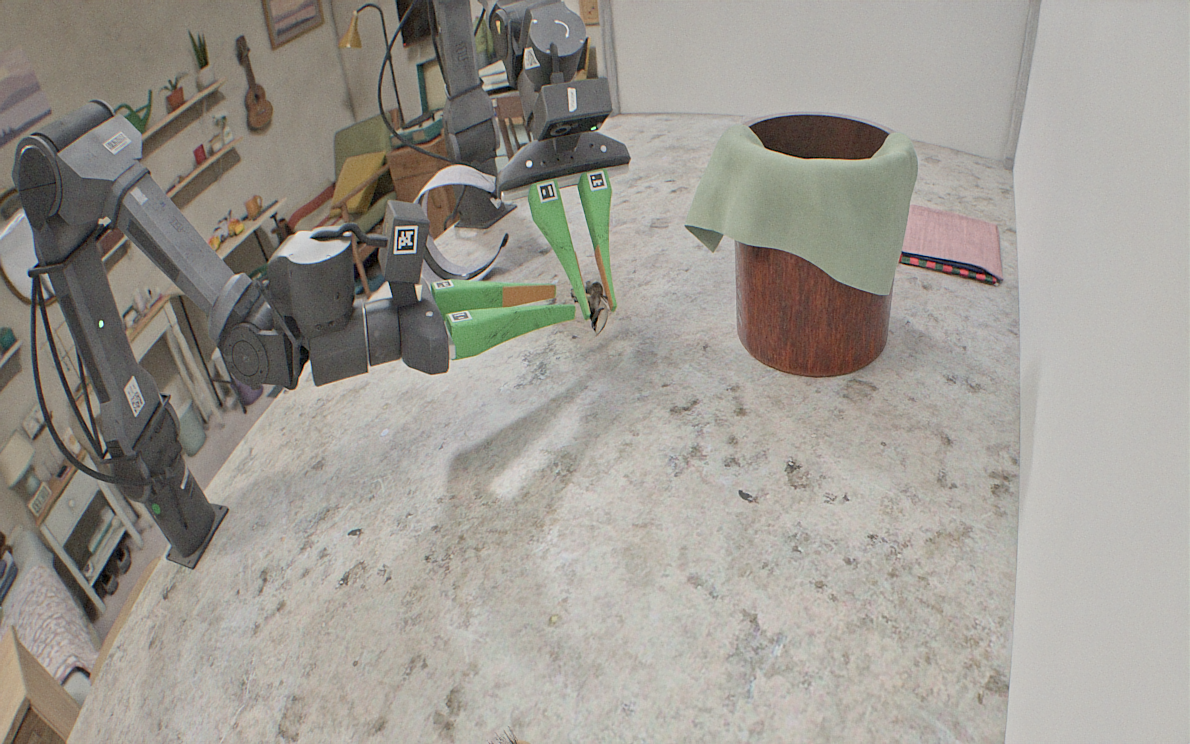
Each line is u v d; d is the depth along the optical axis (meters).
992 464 0.495
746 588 0.418
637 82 1.068
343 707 0.356
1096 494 0.268
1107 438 0.262
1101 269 0.303
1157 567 0.184
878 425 0.515
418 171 2.312
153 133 1.161
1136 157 0.244
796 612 0.408
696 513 0.455
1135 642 0.192
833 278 0.477
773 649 0.393
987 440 0.511
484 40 2.013
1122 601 0.212
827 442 0.501
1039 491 0.399
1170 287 0.195
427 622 0.397
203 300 0.279
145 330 1.438
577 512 0.454
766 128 0.492
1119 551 0.224
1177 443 0.179
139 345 1.425
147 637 0.374
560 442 0.499
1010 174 0.946
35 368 0.177
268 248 2.258
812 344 0.524
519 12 0.422
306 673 0.368
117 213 0.187
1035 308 0.530
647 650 0.390
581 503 0.460
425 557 0.429
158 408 0.351
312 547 0.435
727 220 0.458
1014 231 0.785
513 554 0.431
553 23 0.400
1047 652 0.307
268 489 0.480
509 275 0.683
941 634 0.402
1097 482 0.269
